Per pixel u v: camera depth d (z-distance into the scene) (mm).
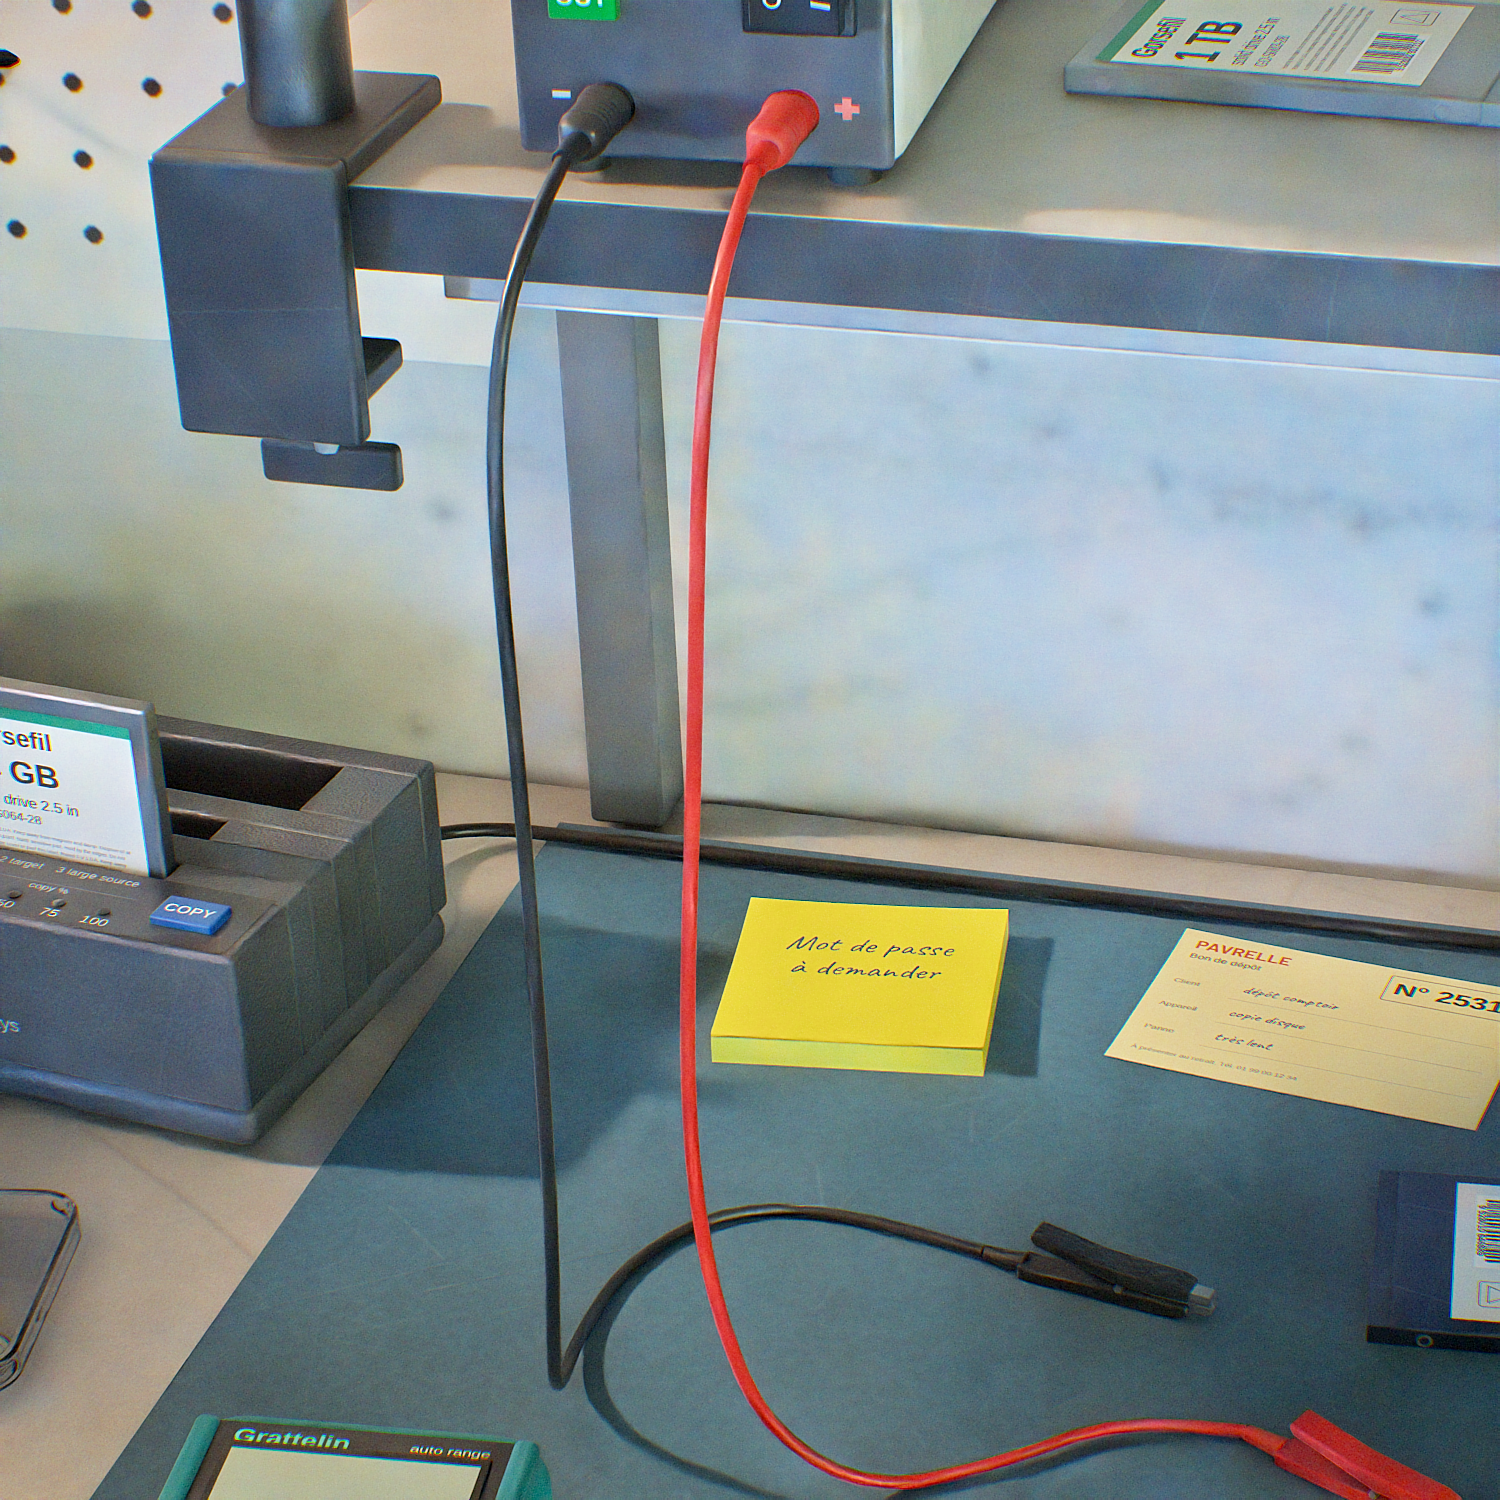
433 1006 1104
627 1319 968
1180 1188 1010
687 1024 833
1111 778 1166
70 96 1126
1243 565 1115
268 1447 869
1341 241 775
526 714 1217
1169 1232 992
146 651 1248
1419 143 825
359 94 857
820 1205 1009
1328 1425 898
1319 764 1142
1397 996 1088
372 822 1069
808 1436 924
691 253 810
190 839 1063
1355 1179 1010
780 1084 1061
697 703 789
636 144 815
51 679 1266
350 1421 936
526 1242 999
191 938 1015
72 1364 964
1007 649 1153
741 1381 883
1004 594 1144
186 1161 1042
